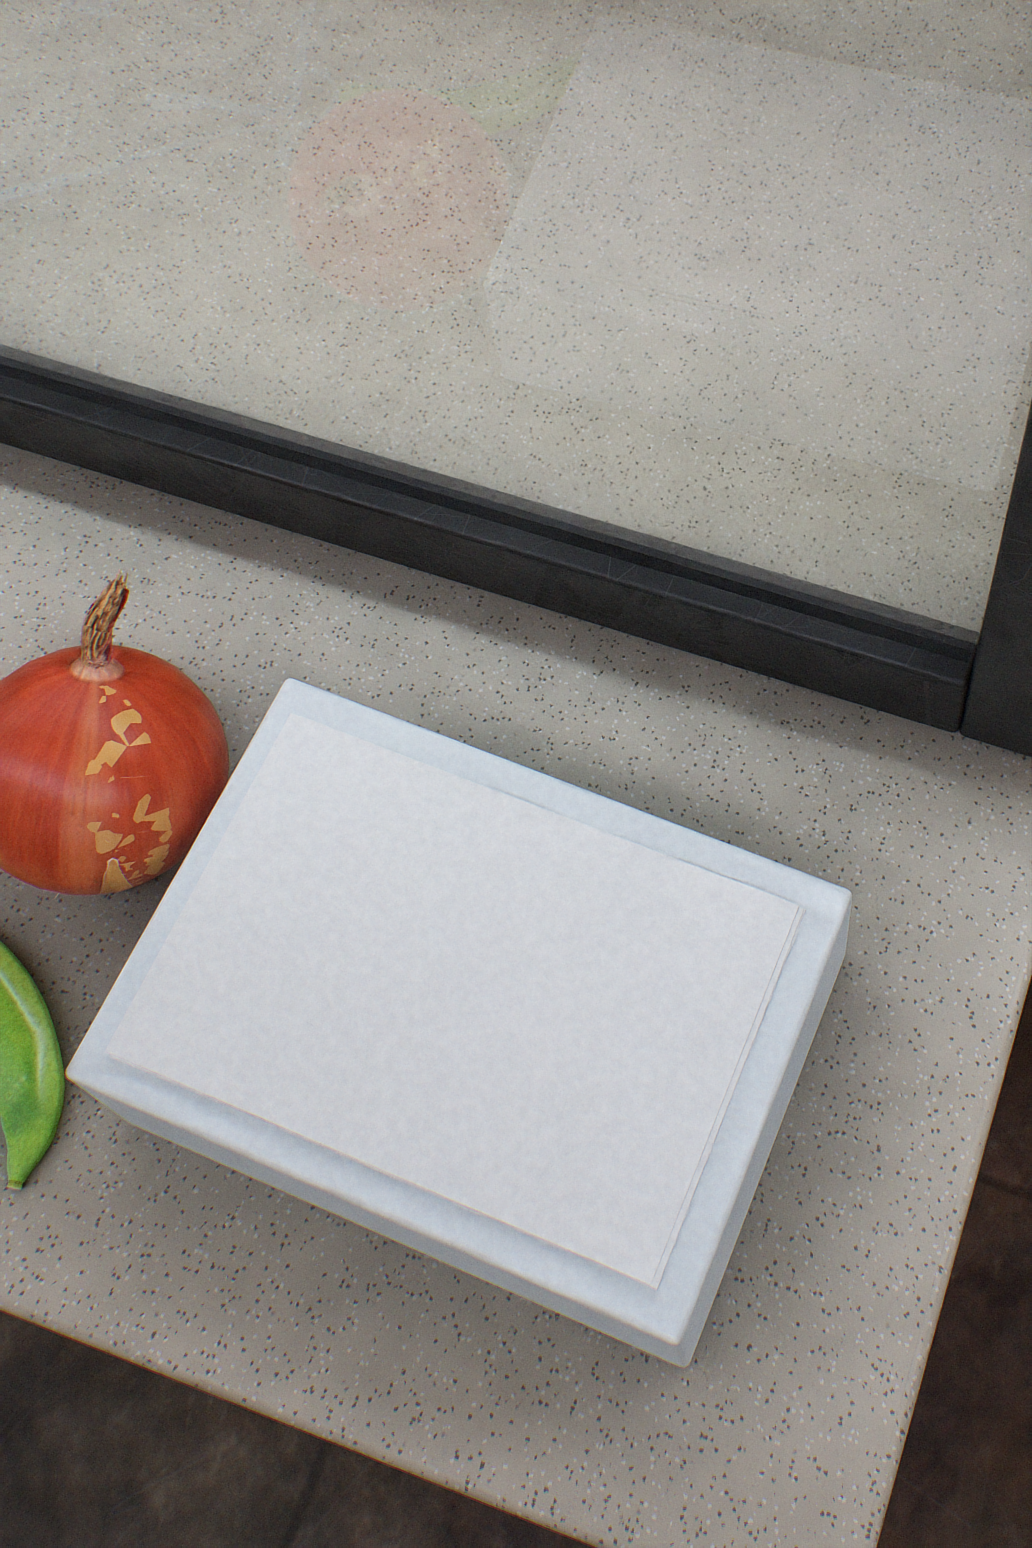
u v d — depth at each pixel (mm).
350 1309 509
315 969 495
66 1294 512
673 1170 468
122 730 523
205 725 544
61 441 620
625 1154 470
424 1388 499
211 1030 488
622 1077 479
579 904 502
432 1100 478
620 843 509
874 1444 490
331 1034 486
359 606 611
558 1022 486
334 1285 512
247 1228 519
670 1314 455
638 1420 494
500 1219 463
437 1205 468
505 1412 495
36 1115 528
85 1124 534
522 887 504
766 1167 524
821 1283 509
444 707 593
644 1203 464
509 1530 1174
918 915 557
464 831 512
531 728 589
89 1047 489
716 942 496
